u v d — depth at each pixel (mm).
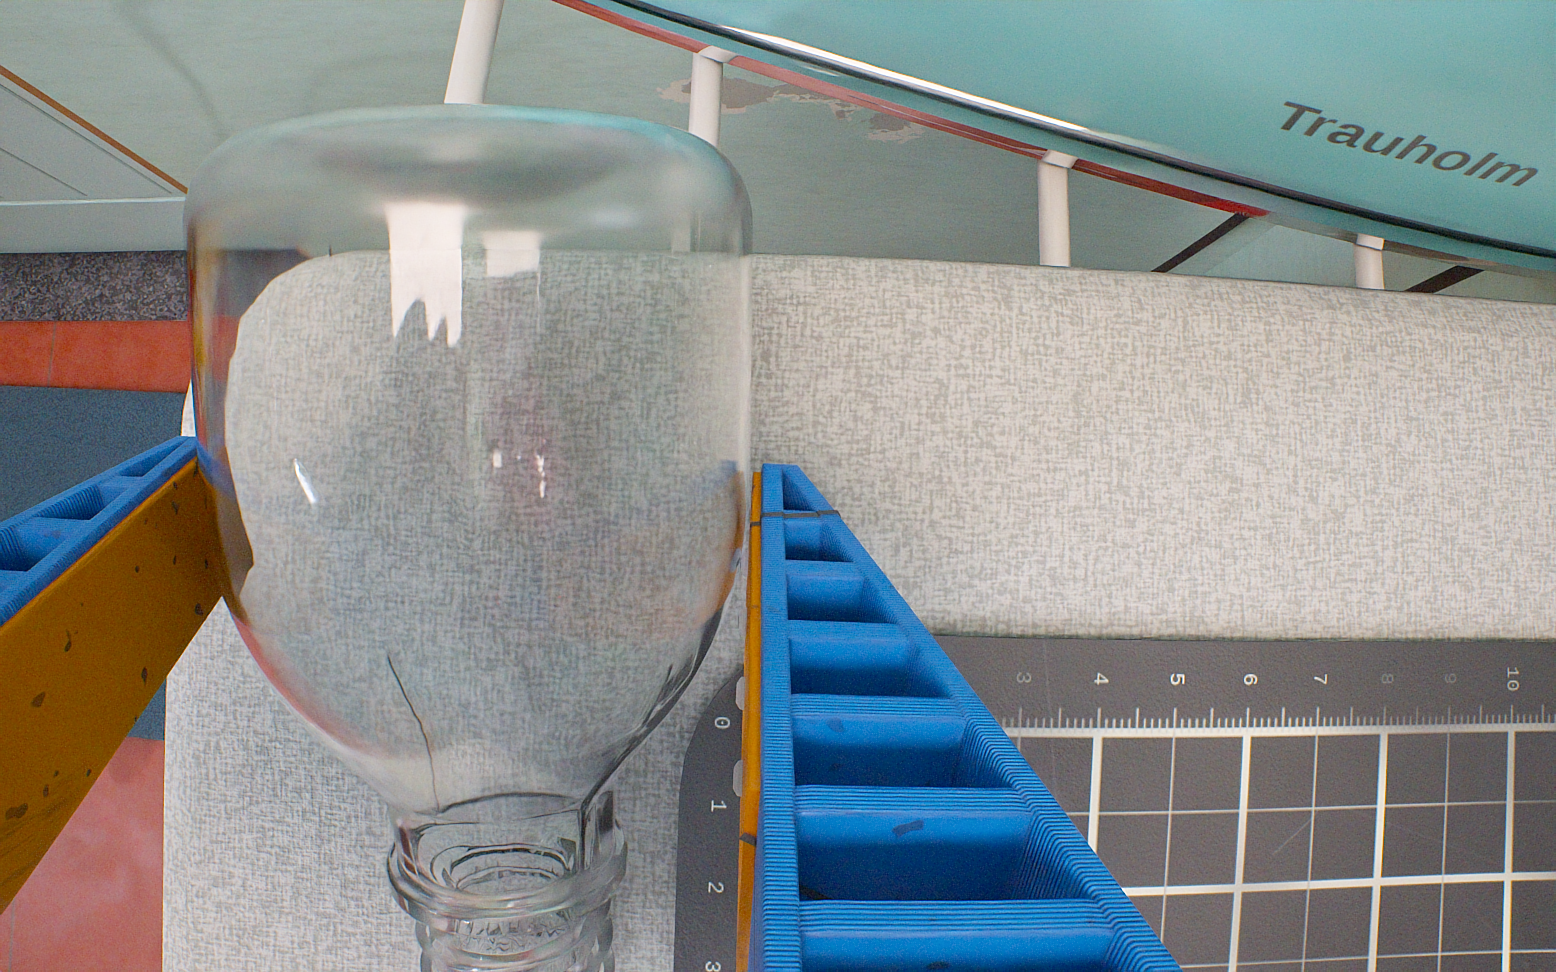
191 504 110
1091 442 158
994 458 158
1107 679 152
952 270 163
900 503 157
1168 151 171
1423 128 145
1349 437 160
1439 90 137
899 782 81
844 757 79
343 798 150
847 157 604
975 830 69
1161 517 158
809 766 80
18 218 917
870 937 58
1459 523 159
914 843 69
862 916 59
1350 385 160
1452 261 179
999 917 60
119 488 102
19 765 80
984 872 71
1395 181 160
